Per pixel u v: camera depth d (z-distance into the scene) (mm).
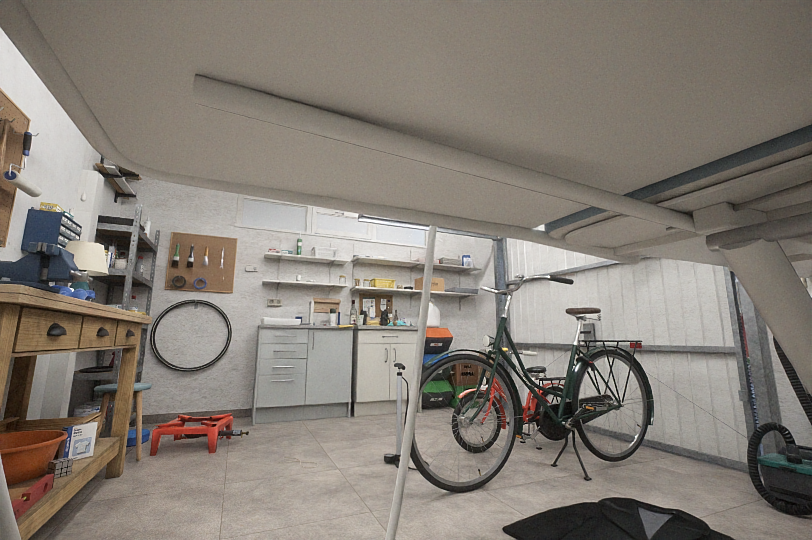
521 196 233
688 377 2595
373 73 126
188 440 2881
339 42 113
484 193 229
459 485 1928
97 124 155
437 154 161
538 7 101
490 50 116
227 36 111
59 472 1512
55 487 1408
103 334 1609
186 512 1692
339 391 3726
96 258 2034
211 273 3806
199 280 3753
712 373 2466
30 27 106
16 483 1444
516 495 1899
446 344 4385
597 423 3203
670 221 222
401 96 138
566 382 2322
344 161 189
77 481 1574
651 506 1736
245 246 3998
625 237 286
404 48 115
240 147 176
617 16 103
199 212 3873
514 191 226
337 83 131
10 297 937
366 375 3829
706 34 109
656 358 2796
